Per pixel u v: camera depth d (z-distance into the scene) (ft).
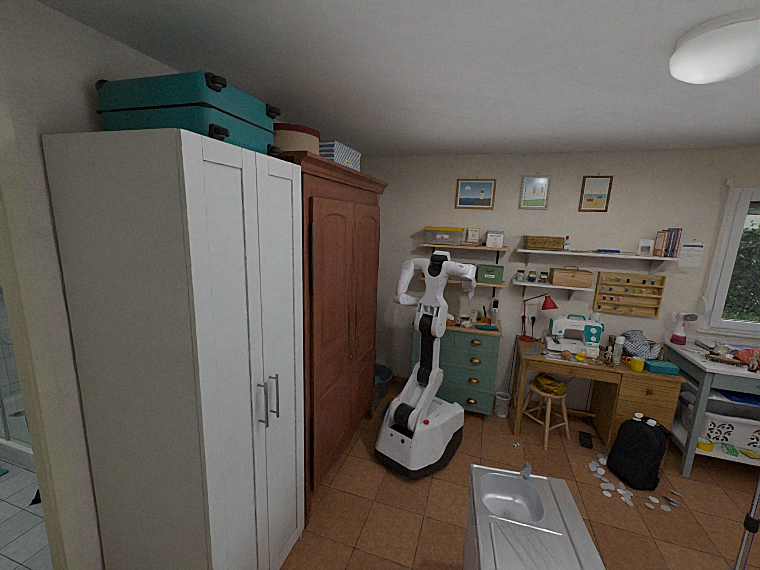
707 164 8.482
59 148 3.482
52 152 3.524
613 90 5.112
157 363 3.595
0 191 3.324
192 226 3.192
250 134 4.065
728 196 8.465
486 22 3.497
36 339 3.675
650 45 3.843
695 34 3.479
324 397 6.434
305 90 5.542
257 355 4.315
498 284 9.808
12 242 3.422
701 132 7.152
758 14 3.168
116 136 3.218
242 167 3.752
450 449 8.091
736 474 8.288
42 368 3.750
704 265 8.853
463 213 10.493
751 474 8.314
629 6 3.185
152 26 3.833
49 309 3.784
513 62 4.331
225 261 3.669
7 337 9.492
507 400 10.430
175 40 4.118
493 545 3.992
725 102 5.467
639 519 6.881
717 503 7.382
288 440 5.310
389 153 10.477
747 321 8.795
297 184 4.831
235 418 4.067
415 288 11.404
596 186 9.260
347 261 6.893
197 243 3.264
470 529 4.926
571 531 4.212
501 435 9.384
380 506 6.919
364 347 8.453
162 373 3.598
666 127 6.872
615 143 8.283
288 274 4.868
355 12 3.409
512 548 3.974
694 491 7.686
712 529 6.738
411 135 8.177
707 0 3.080
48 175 3.604
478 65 4.444
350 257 7.017
